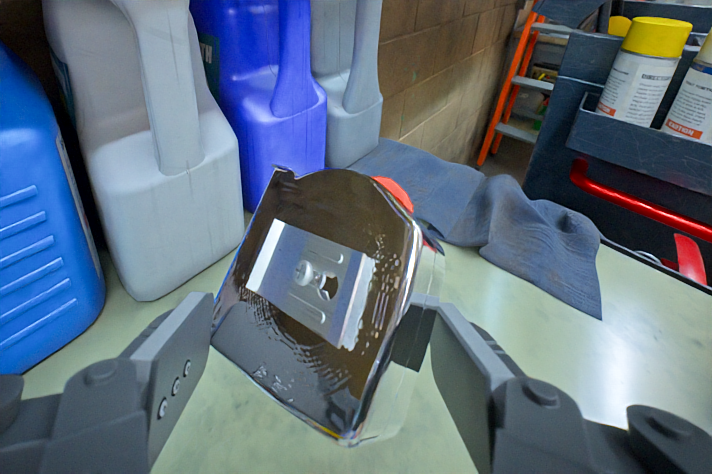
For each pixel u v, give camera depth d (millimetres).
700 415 214
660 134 452
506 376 67
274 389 83
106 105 253
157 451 70
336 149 433
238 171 304
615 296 289
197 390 219
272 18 357
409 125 1190
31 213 200
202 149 263
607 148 498
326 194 112
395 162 452
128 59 257
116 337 247
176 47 222
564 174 640
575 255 324
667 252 556
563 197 651
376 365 75
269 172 337
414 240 87
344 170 114
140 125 264
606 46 550
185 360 83
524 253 321
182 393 82
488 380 67
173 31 218
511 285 296
